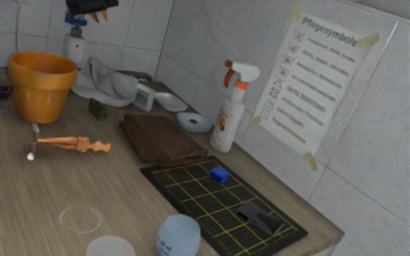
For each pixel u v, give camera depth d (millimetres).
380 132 672
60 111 779
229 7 975
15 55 721
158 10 1161
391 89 651
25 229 484
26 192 551
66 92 750
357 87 703
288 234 665
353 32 700
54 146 691
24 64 756
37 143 681
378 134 675
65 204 556
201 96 1091
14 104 788
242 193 747
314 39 771
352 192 723
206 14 1052
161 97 1103
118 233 537
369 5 632
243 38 940
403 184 642
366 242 703
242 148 965
